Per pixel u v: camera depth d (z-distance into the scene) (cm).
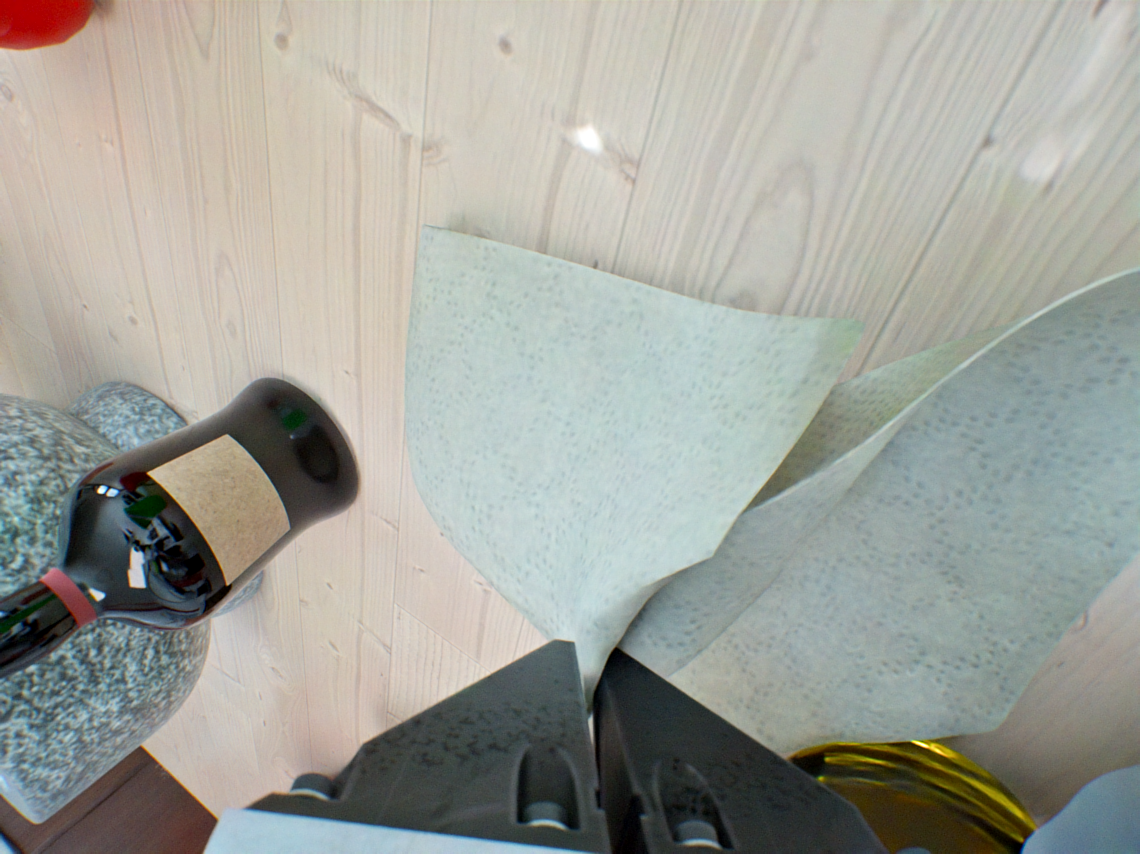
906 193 13.4
